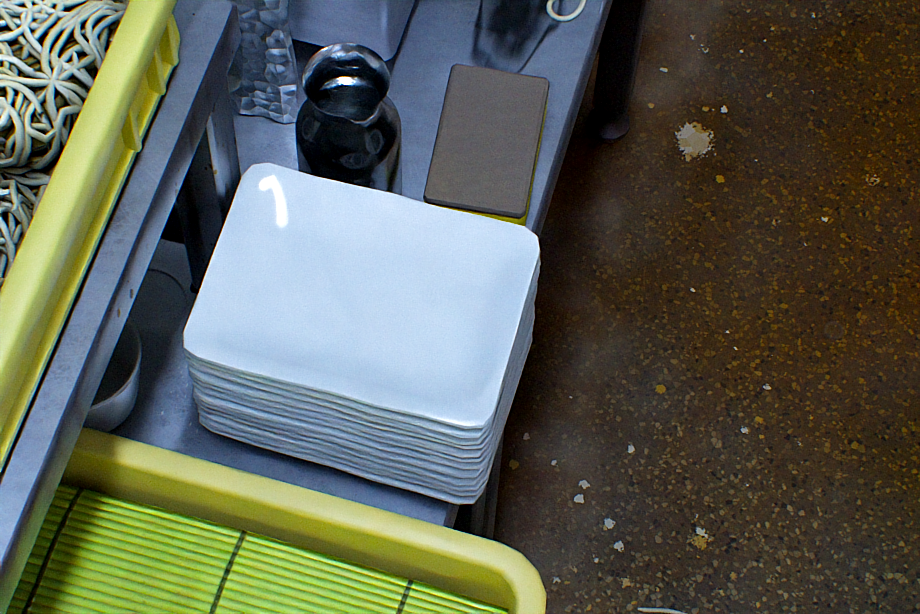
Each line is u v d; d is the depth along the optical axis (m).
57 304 0.925
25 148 0.918
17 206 0.899
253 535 1.094
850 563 1.798
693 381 1.877
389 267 1.106
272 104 1.236
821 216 1.963
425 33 1.286
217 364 1.065
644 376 1.878
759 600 1.780
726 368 1.884
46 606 1.066
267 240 1.111
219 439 1.175
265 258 1.107
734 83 2.032
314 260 1.107
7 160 0.925
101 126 0.900
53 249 0.872
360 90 1.181
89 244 0.941
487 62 1.276
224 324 1.084
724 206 1.965
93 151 0.894
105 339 0.948
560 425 1.853
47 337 0.918
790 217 1.961
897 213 1.966
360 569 1.087
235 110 1.256
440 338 1.087
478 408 1.058
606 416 1.858
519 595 1.055
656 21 2.065
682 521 1.812
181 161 0.998
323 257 1.108
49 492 0.923
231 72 1.224
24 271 0.865
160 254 1.230
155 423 1.178
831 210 1.966
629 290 1.920
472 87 1.230
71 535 1.087
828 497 1.826
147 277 1.223
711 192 1.972
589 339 1.894
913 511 1.822
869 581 1.790
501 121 1.219
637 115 2.011
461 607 1.078
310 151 1.148
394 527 1.071
